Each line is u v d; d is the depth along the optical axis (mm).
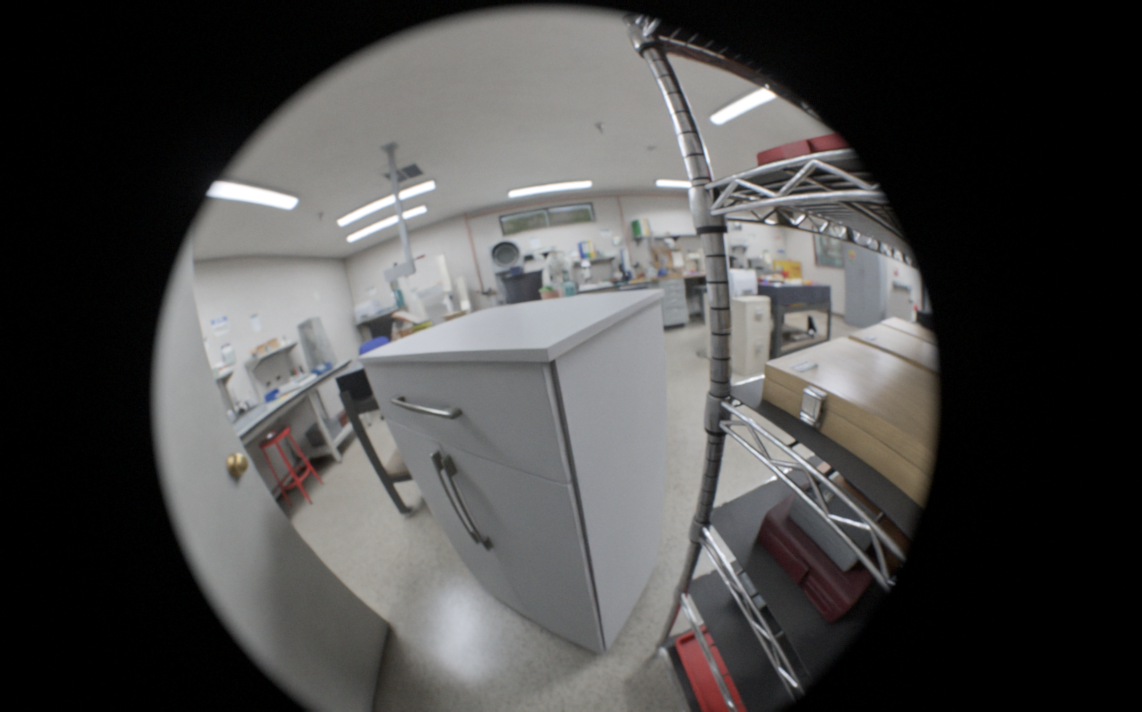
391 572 1186
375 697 527
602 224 4257
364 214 2471
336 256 3529
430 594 1061
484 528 610
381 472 1446
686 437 1802
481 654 777
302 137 725
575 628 651
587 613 538
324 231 2355
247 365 1749
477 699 590
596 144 2136
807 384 177
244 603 299
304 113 541
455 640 837
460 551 887
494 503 508
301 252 2558
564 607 596
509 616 937
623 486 510
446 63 671
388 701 525
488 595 1045
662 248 4471
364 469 2216
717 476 310
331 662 470
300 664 348
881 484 94
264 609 357
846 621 113
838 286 3456
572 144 2103
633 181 3513
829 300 2110
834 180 88
